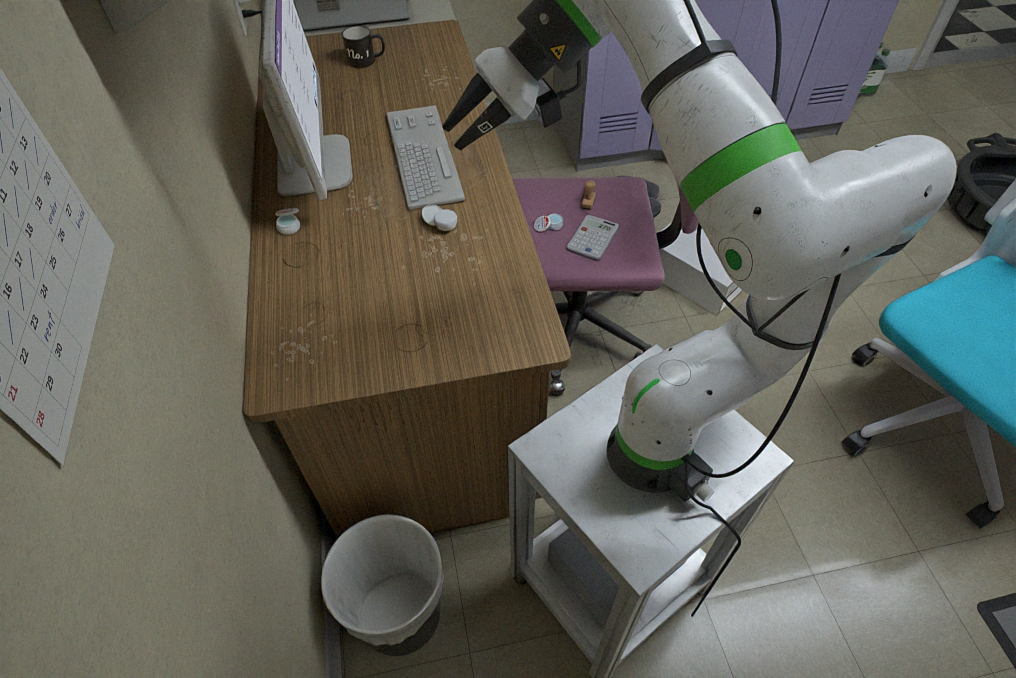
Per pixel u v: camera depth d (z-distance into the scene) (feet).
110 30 2.998
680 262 7.523
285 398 4.058
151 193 3.156
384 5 7.045
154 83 3.458
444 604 5.648
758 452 2.771
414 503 5.530
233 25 5.672
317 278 4.688
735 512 3.762
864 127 9.859
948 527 6.014
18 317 1.925
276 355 4.266
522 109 3.029
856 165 2.287
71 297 2.239
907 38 10.405
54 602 1.891
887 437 6.599
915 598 5.630
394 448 4.807
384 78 6.323
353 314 4.475
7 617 1.690
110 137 2.803
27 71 2.233
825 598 5.639
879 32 8.470
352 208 5.153
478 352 4.260
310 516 5.402
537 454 4.004
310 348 4.298
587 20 2.875
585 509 3.781
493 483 5.547
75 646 1.955
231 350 4.010
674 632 5.485
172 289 3.215
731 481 3.878
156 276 3.044
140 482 2.541
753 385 3.492
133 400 2.600
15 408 1.841
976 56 11.038
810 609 5.585
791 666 5.314
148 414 2.713
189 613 2.780
